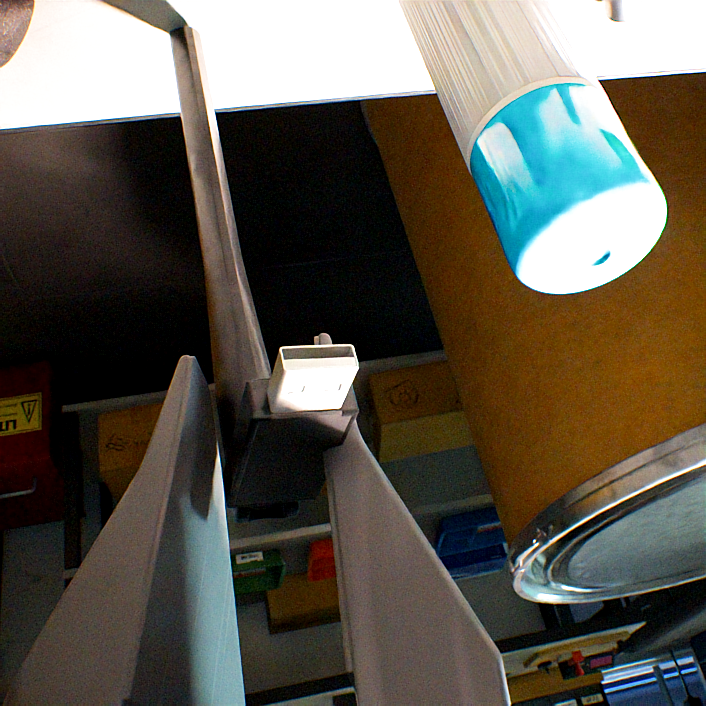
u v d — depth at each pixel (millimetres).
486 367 966
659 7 284
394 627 112
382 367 1938
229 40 258
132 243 1600
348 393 129
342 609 115
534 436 873
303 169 1531
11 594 1996
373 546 121
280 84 277
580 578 1011
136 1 240
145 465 140
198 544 147
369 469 131
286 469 139
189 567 141
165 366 1996
